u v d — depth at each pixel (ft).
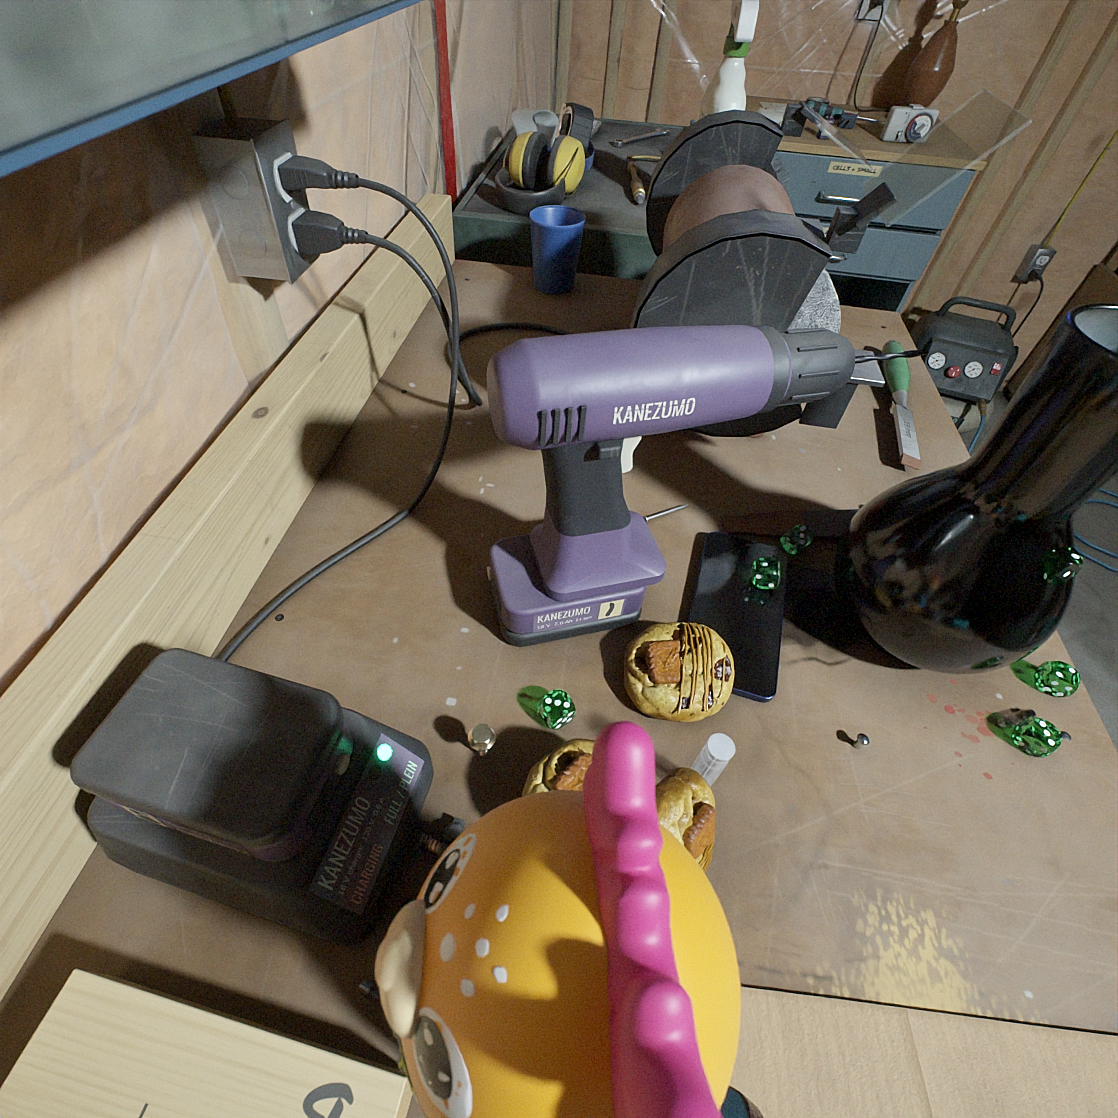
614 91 6.105
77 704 1.050
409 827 1.130
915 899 1.142
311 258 1.656
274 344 1.840
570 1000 0.402
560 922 0.427
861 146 4.855
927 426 2.172
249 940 1.054
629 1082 0.346
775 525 1.773
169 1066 0.848
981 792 1.285
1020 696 1.445
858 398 2.271
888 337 2.601
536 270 2.668
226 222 1.499
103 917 1.067
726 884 1.147
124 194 1.270
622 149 3.967
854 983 1.050
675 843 0.545
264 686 0.989
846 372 1.143
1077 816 1.260
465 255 3.209
